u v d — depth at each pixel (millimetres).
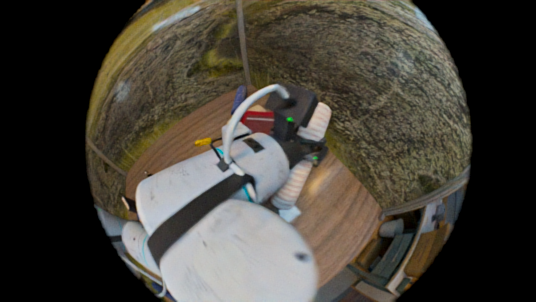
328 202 397
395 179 253
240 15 374
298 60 378
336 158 505
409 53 67
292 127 169
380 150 285
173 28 191
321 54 286
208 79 625
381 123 246
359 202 382
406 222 522
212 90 708
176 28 206
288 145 180
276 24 312
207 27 339
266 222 57
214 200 65
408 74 103
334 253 271
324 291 439
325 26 199
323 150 229
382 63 152
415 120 137
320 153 218
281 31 326
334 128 435
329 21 176
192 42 356
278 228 54
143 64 191
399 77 131
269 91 95
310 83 408
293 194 276
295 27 272
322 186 436
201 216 51
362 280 349
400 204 236
